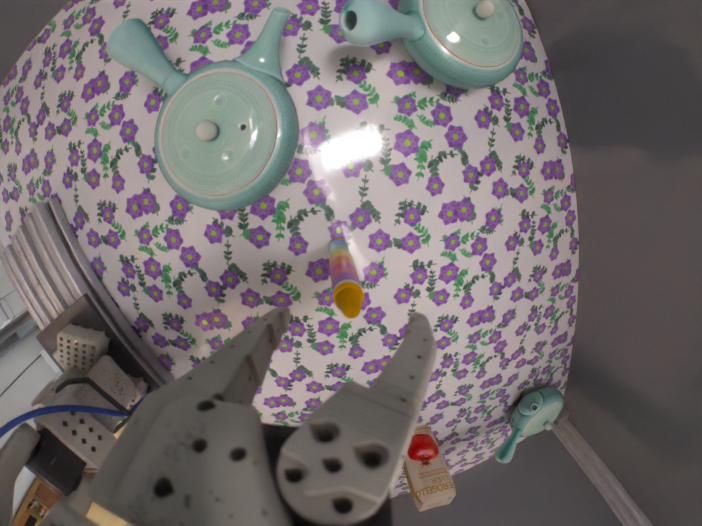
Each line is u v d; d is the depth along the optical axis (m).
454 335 0.256
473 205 0.210
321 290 0.216
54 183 0.139
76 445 0.079
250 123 0.124
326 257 0.207
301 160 0.179
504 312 0.257
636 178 0.143
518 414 0.305
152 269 0.186
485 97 0.179
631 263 0.176
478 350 0.270
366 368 0.253
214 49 0.138
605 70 0.123
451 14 0.114
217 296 0.204
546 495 0.280
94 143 0.140
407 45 0.138
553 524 0.230
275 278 0.206
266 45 0.114
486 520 0.292
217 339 0.218
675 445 0.121
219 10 0.126
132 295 0.190
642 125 0.117
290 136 0.138
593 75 0.136
